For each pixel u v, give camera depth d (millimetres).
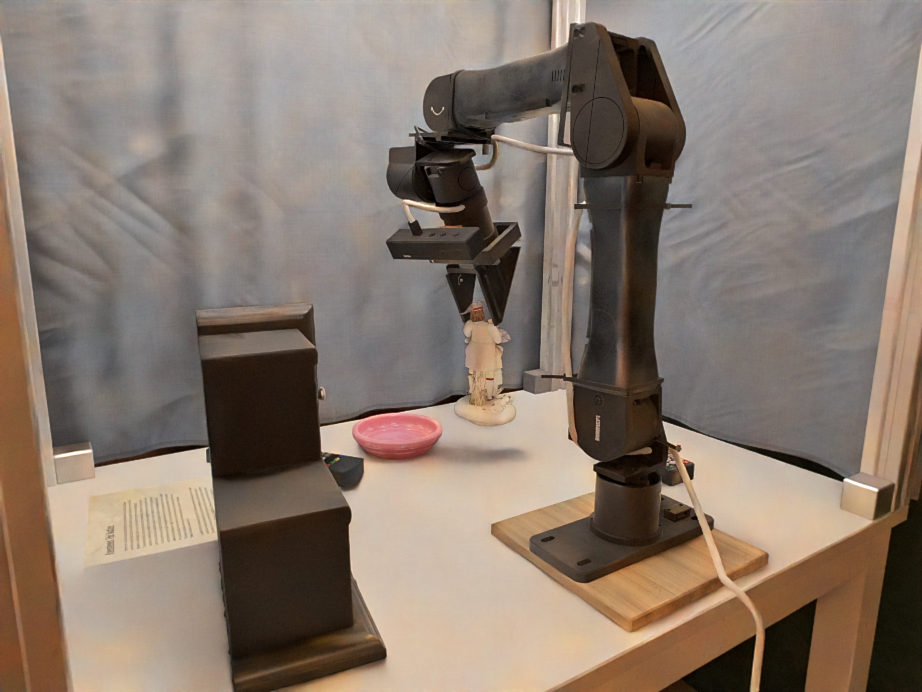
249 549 435
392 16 951
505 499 738
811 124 809
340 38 908
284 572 448
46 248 763
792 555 624
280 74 879
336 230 952
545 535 610
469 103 680
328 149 926
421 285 1048
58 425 804
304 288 950
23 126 732
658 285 1028
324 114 915
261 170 872
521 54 1079
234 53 841
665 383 1039
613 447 590
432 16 982
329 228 947
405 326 1053
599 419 598
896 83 719
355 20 921
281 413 523
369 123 963
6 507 248
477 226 764
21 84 725
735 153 878
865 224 765
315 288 953
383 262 1017
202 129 826
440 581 574
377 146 975
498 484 778
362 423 910
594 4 1068
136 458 983
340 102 923
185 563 598
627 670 490
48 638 264
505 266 813
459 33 1023
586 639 498
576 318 1170
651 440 614
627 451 594
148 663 467
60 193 762
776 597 621
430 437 853
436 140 728
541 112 643
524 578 580
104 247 793
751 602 514
